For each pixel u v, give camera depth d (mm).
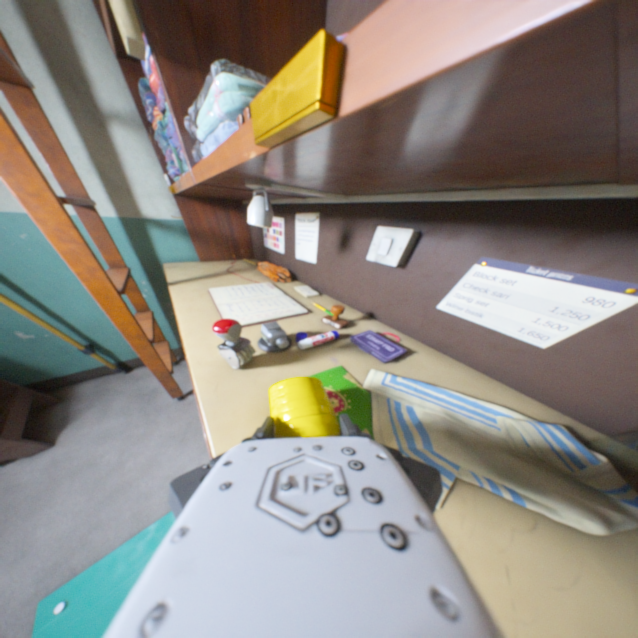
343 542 52
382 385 288
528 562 144
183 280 656
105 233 630
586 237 193
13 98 412
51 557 534
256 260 1009
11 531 570
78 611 461
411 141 110
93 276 458
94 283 469
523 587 134
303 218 547
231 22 257
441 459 200
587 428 248
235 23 259
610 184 163
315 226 519
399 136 105
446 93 69
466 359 341
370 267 428
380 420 235
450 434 212
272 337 322
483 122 86
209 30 253
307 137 115
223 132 218
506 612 124
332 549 51
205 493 74
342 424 167
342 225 442
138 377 1110
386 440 206
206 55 265
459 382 307
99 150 564
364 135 107
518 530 159
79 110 505
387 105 78
